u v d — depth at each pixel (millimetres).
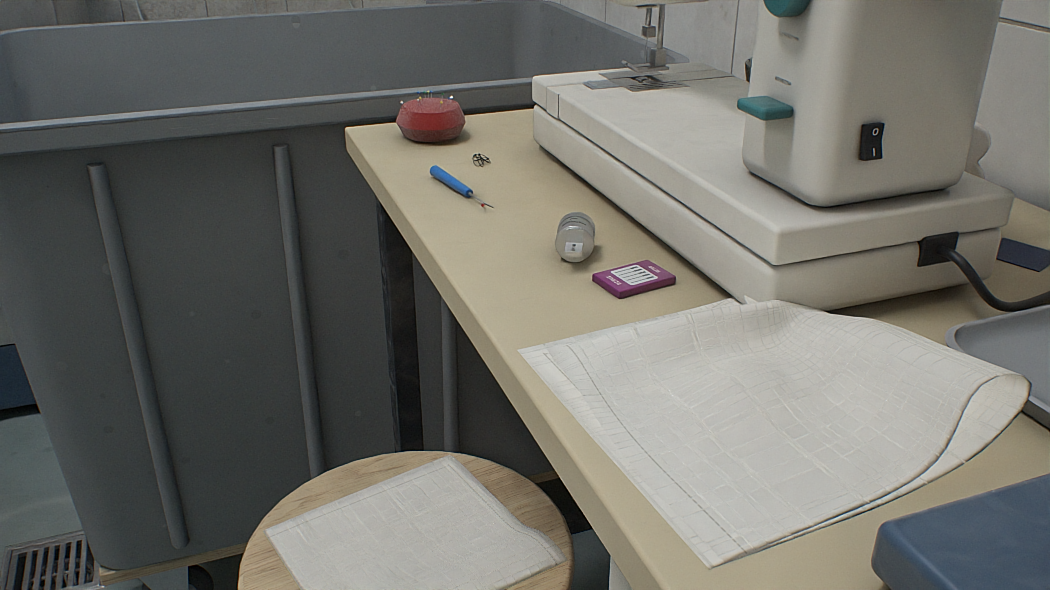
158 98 1487
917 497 447
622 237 733
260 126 1017
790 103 579
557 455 499
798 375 522
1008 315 584
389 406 1273
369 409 1263
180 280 1080
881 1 525
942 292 647
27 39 1388
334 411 1244
